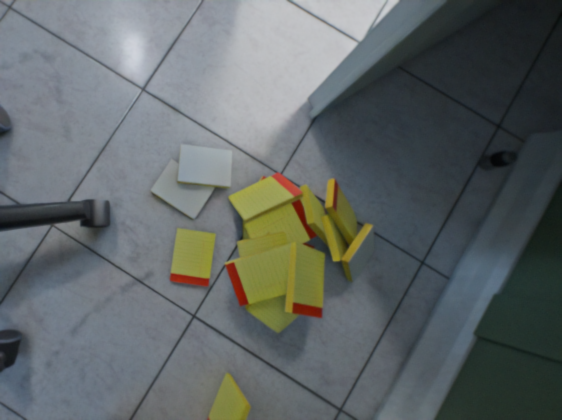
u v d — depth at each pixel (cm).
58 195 42.0
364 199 42.5
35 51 43.5
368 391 40.5
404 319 41.3
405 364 40.5
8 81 43.1
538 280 33.8
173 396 40.1
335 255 34.5
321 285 33.4
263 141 42.9
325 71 43.9
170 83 43.4
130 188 42.2
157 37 43.9
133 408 39.9
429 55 44.3
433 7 22.4
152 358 40.5
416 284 41.7
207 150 41.3
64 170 42.2
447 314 39.8
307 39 44.2
